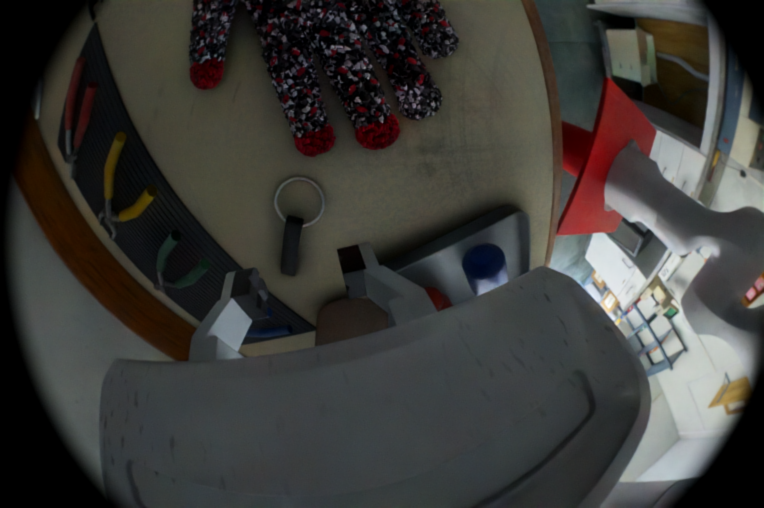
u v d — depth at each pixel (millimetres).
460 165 136
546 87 101
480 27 76
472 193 151
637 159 213
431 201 151
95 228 85
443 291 218
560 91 788
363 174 131
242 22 55
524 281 64
